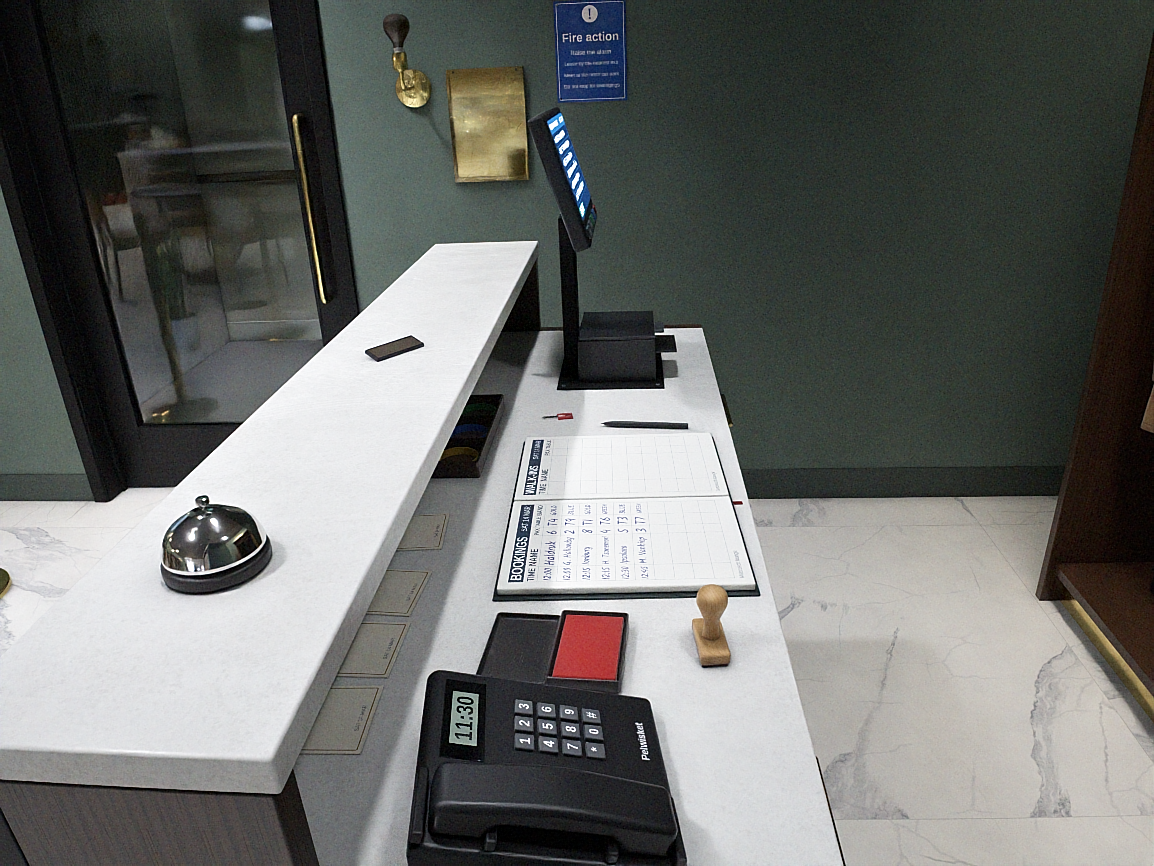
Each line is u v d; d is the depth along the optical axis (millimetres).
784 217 2549
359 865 620
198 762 466
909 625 2264
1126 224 1891
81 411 2965
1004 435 2806
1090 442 2124
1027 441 2811
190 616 589
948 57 2332
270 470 807
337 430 892
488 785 571
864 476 2897
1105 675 2037
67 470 3080
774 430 2848
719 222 2567
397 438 866
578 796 576
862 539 2681
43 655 551
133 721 491
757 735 729
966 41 2311
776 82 2390
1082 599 2134
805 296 2648
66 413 2979
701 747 719
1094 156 2416
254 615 588
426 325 1248
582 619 873
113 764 472
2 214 2679
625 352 1524
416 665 835
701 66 2384
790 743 719
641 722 719
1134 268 1932
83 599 612
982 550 2589
